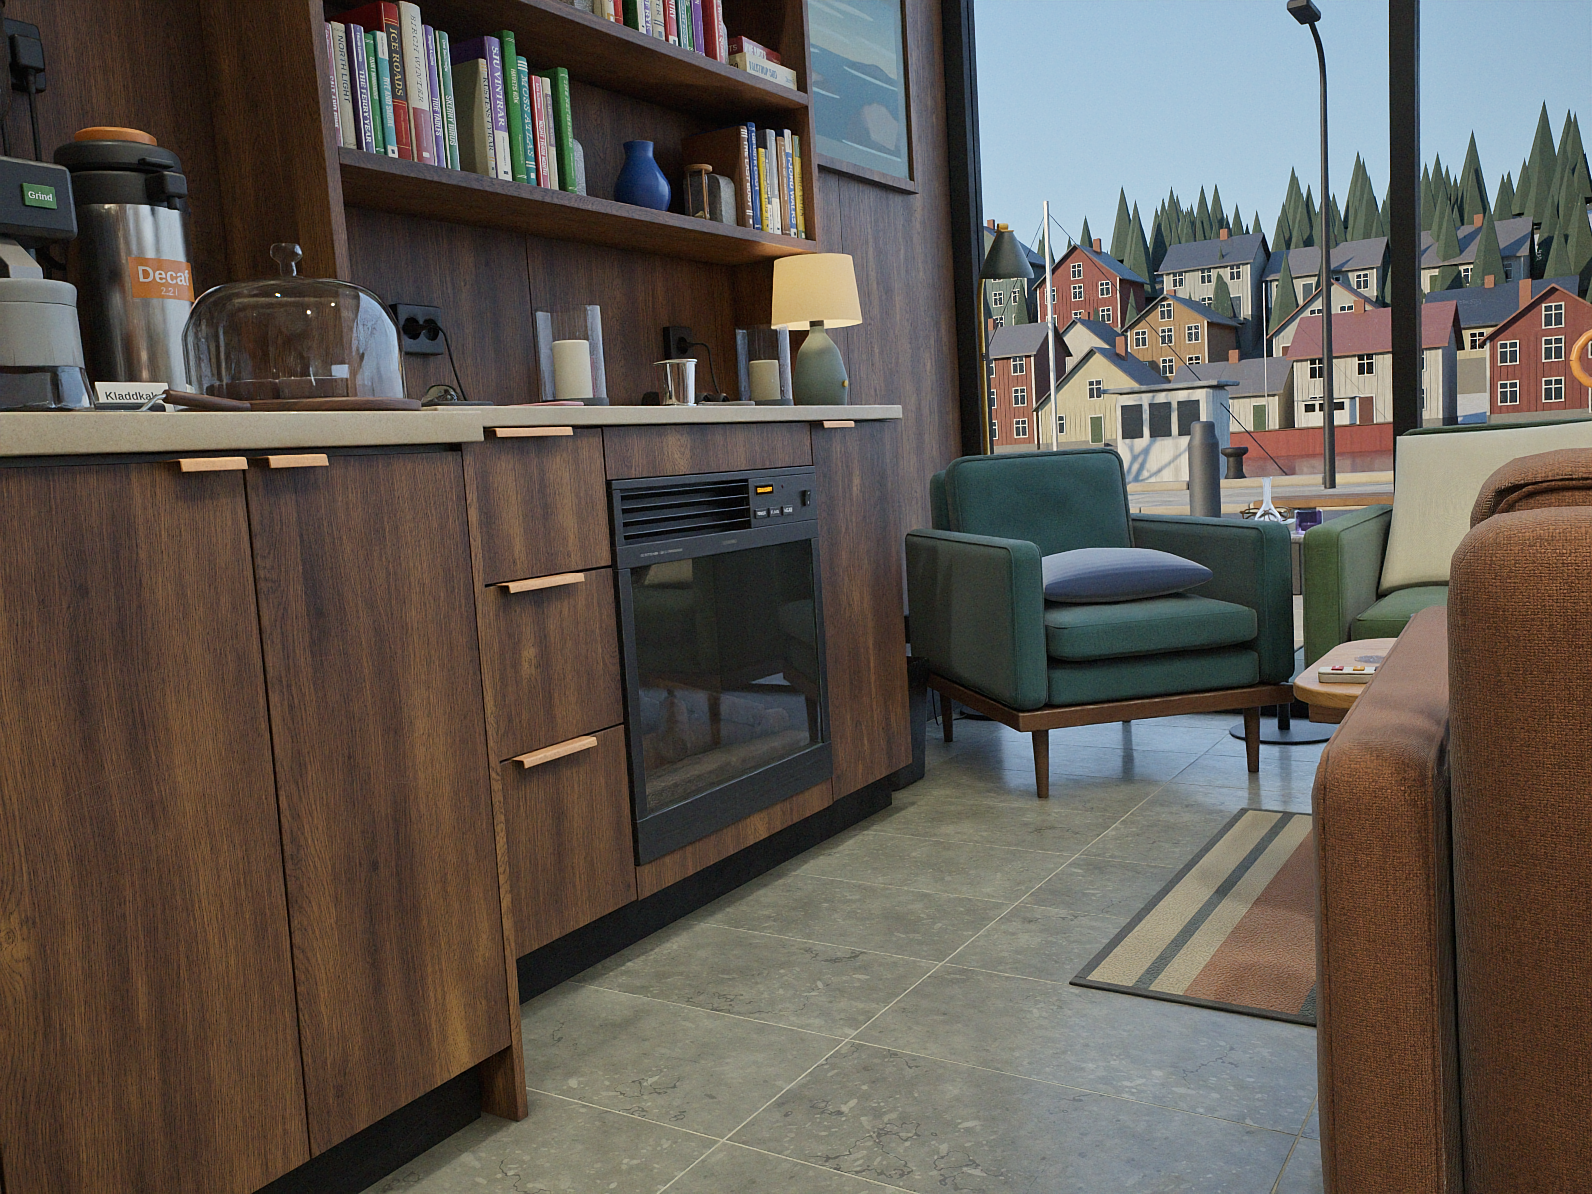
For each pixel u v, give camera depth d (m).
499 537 1.956
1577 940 0.840
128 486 1.270
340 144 1.942
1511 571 0.824
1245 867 2.504
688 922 2.401
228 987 1.360
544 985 2.124
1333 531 2.868
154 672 1.292
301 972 1.433
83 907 1.236
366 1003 1.505
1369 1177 0.935
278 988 1.409
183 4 1.976
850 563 2.826
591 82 2.707
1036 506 3.604
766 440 2.554
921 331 3.981
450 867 1.609
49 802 1.209
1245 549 3.157
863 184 3.683
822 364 2.886
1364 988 0.921
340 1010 1.476
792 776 2.617
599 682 2.144
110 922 1.257
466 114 2.208
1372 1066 0.925
